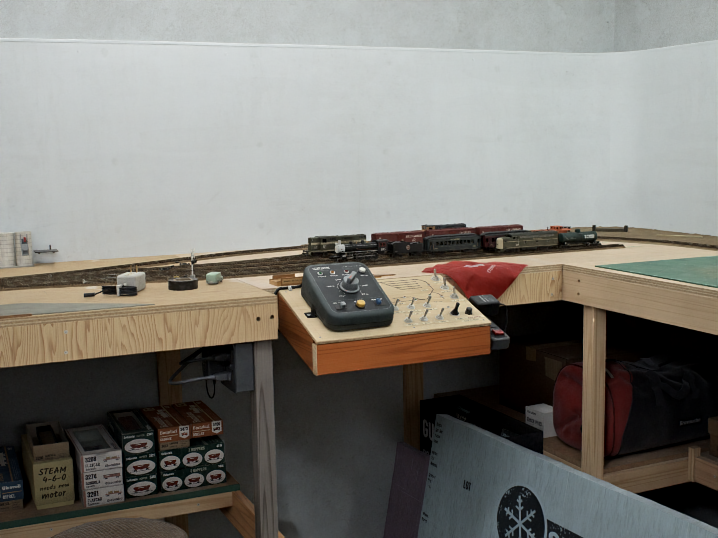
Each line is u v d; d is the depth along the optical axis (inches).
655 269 84.41
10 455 90.27
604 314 88.48
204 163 104.93
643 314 80.61
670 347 109.03
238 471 111.39
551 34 122.98
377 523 119.94
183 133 103.60
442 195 117.81
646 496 127.64
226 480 89.77
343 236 97.81
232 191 106.60
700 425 97.00
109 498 84.74
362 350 73.23
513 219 122.52
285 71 107.68
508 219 122.20
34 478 82.98
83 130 99.18
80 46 98.14
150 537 75.73
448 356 76.50
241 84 105.71
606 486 81.34
